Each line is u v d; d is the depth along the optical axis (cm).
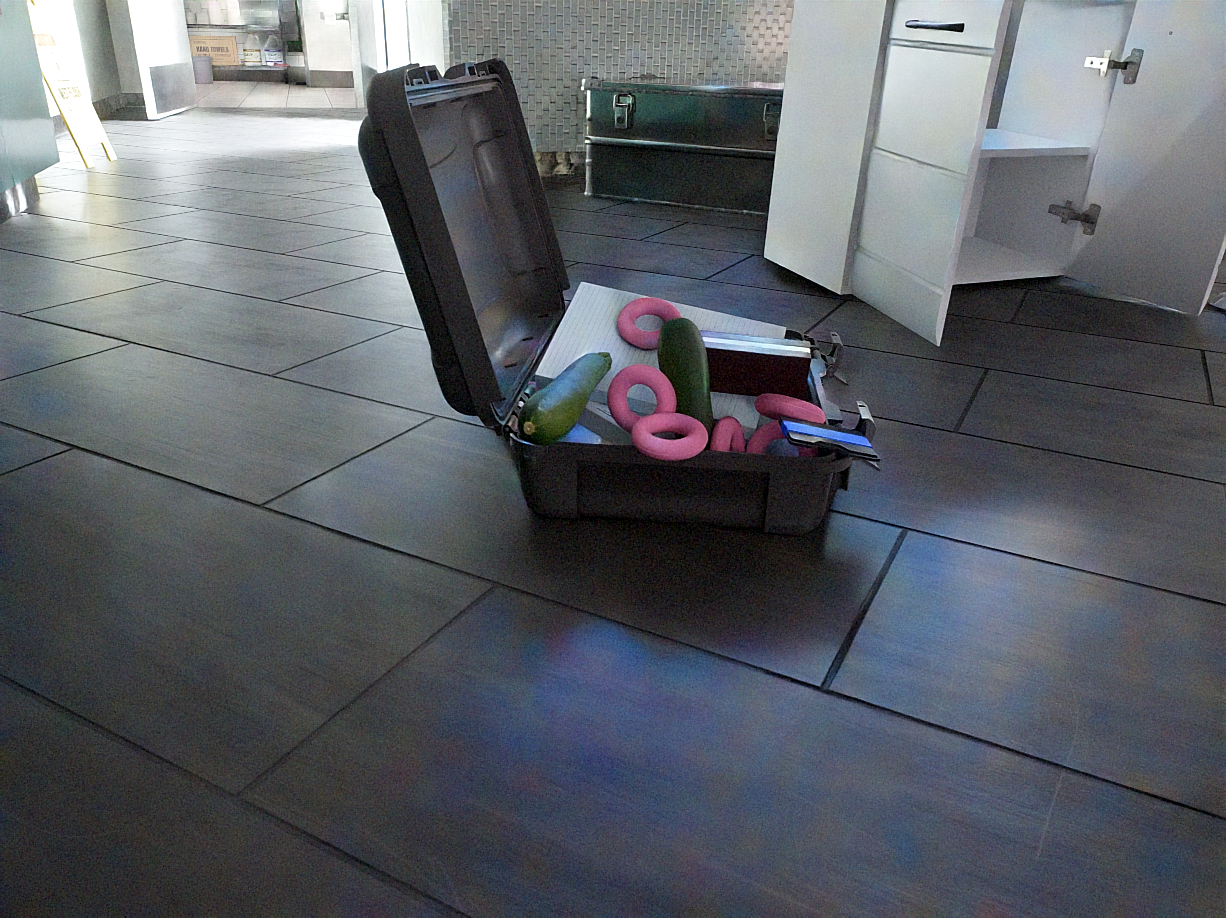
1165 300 182.9
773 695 71.7
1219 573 90.0
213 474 105.4
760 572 88.4
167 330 155.5
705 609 82.4
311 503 99.4
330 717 68.3
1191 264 177.3
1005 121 211.6
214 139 432.0
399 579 85.9
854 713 70.0
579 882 55.4
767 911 53.8
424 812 60.1
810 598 84.4
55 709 68.7
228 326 158.4
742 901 54.4
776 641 78.2
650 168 283.7
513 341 115.5
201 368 138.4
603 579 86.6
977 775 64.3
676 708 70.1
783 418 93.2
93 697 69.8
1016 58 206.4
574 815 60.2
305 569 87.1
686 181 279.0
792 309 176.4
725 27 334.6
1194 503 103.9
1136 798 62.6
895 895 55.0
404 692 71.1
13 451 110.0
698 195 278.4
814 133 182.5
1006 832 59.6
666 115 275.2
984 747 66.9
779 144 194.3
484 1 308.7
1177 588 87.3
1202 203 173.5
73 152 375.6
